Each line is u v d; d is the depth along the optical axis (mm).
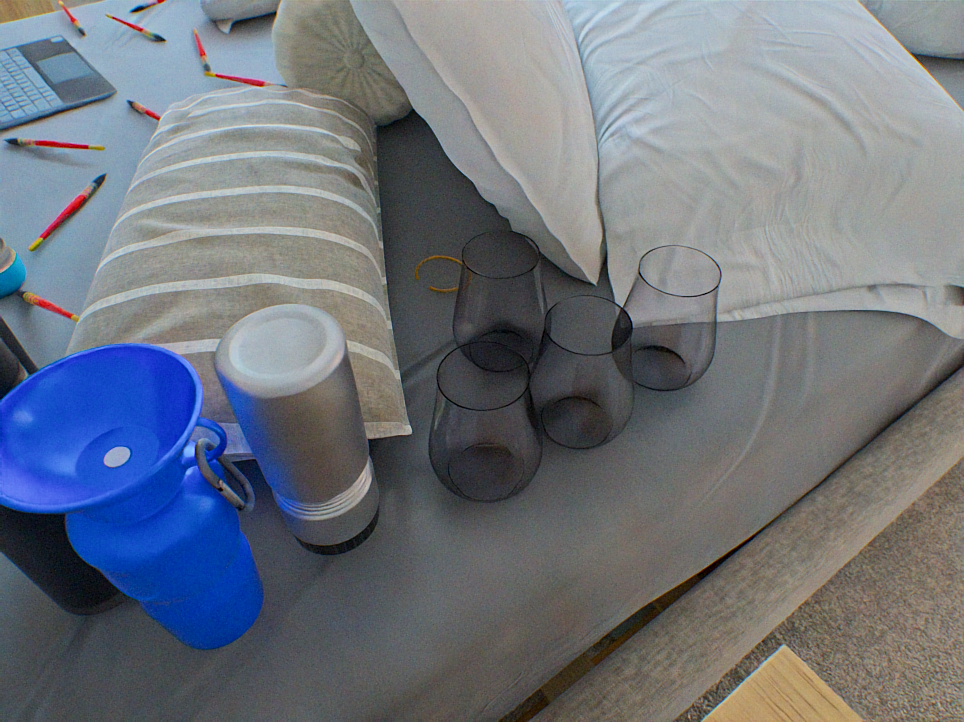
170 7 1347
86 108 1057
